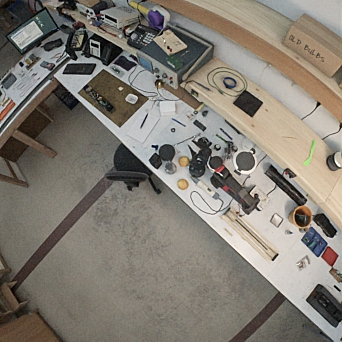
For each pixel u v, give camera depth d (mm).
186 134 1393
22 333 1506
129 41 1109
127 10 1131
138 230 2167
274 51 533
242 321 1827
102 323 1945
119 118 1468
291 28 459
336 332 946
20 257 2202
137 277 2049
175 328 1878
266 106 967
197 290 1963
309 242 1134
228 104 986
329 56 434
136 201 2241
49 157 2480
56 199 2335
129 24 1167
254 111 955
